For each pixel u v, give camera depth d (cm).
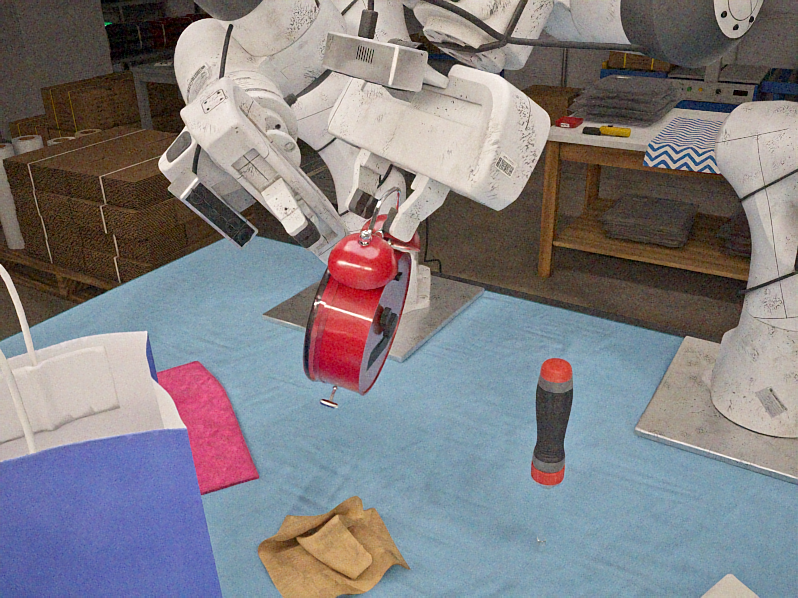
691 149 289.5
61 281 334.1
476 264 365.0
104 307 128.2
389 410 98.5
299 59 69.8
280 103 66.4
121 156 327.3
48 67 549.2
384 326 51.5
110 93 470.6
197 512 43.4
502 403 99.4
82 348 50.6
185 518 43.4
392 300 53.9
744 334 90.2
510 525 78.7
